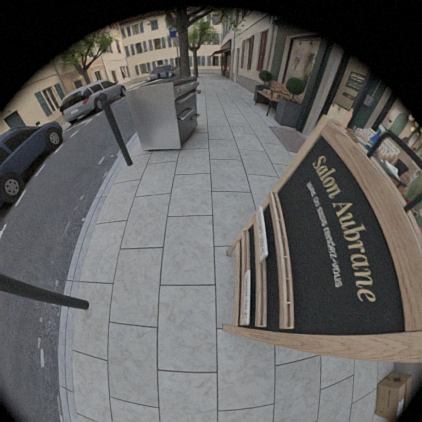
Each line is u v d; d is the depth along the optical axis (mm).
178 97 1139
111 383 767
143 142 1612
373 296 155
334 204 260
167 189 1430
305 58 1512
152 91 973
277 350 866
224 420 680
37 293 533
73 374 756
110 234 1241
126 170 1621
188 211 1309
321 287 282
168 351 885
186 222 1263
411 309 83
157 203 1359
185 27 1414
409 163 1831
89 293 1031
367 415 481
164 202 1361
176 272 1098
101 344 880
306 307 317
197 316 976
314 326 276
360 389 626
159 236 1217
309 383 741
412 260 92
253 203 1340
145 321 961
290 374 788
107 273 1097
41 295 560
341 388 674
